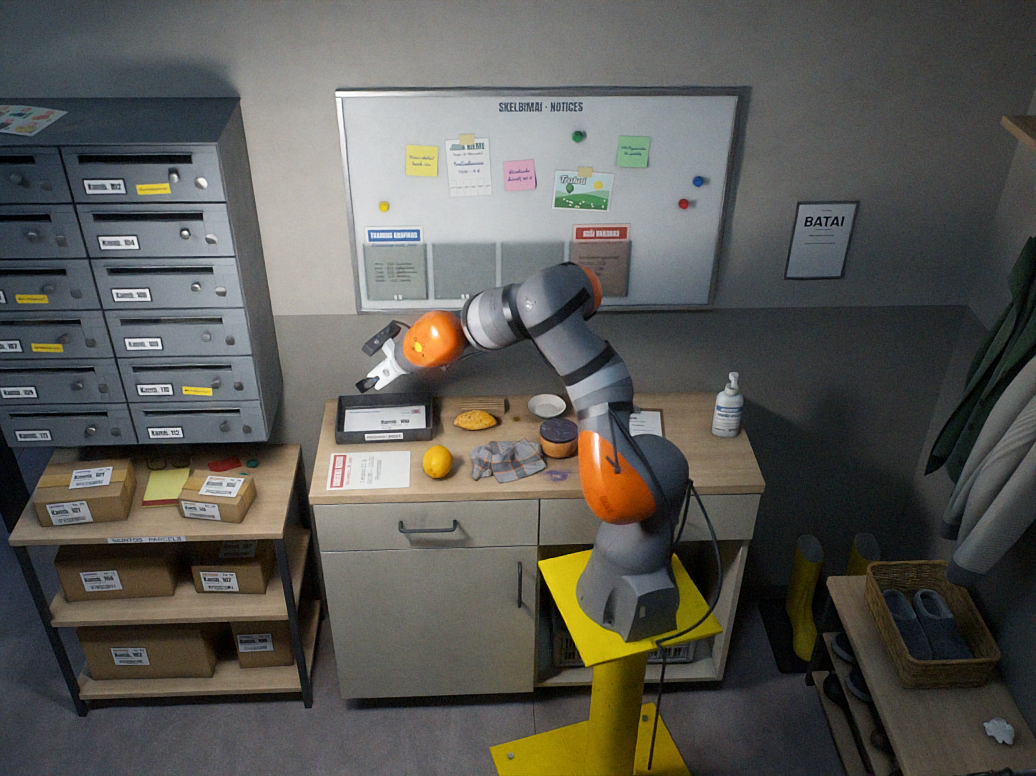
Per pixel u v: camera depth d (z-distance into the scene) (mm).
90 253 2263
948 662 2521
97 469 2700
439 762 2932
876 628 2774
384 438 2692
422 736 3003
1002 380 2365
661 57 2353
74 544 2823
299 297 2672
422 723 3040
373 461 2637
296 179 2479
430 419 2785
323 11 2251
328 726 3026
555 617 3027
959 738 2488
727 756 2963
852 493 3197
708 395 2907
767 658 3262
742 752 2975
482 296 2239
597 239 2605
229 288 2335
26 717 3036
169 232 2244
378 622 2812
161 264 2289
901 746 2467
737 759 2955
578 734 3002
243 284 2357
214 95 2347
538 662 3100
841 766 2942
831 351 2871
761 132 2475
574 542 2673
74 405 2502
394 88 2361
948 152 2533
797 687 3170
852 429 3043
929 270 2732
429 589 2747
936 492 3015
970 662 2526
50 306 2336
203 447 2931
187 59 2296
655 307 2731
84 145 2120
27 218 2427
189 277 2312
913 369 2924
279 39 2281
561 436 2629
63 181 2161
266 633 2990
